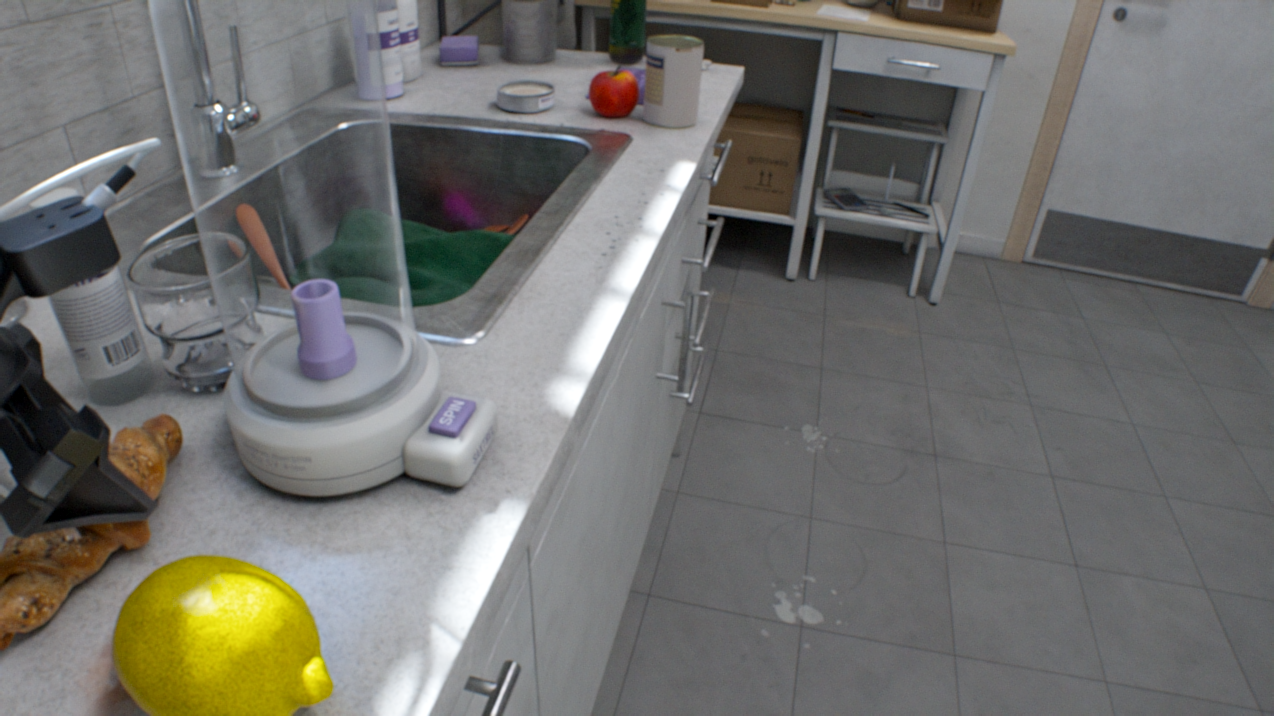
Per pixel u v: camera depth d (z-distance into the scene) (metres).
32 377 0.316
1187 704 1.289
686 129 1.001
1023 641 1.411
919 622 1.450
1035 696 1.310
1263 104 2.254
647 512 1.369
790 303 2.444
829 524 1.664
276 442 0.402
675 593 1.500
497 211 1.030
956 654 1.388
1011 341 2.317
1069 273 2.739
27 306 0.592
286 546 0.401
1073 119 2.452
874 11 2.228
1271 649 1.388
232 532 0.407
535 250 0.686
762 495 1.733
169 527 0.406
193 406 0.495
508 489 0.446
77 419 0.315
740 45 2.616
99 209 0.328
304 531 0.411
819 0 2.334
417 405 0.434
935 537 1.636
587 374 0.541
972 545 1.618
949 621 1.452
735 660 1.376
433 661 0.349
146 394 0.504
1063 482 1.789
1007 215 2.702
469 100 1.088
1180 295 2.650
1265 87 2.226
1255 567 1.566
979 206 2.712
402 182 1.043
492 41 1.697
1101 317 2.475
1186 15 2.179
